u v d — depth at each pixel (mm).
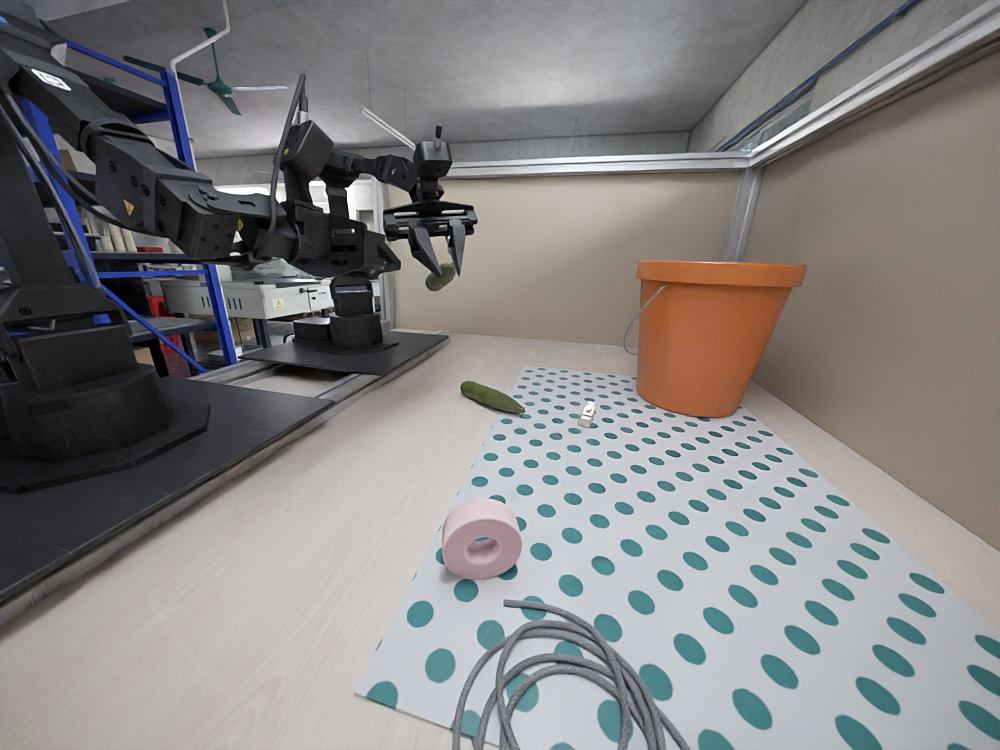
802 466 472
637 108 4525
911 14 1693
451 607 269
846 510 387
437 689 217
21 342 328
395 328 1337
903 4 1727
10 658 225
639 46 3217
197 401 528
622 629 255
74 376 368
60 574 273
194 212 252
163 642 240
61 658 227
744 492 415
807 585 293
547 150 5760
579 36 3102
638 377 699
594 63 3524
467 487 412
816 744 193
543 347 1103
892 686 221
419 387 735
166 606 265
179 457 382
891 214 497
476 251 1173
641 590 287
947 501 386
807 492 417
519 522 359
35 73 257
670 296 574
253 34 3167
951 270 408
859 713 207
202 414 466
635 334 1123
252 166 7157
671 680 224
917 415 431
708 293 531
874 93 499
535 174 1039
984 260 374
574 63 3535
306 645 242
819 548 333
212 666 227
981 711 208
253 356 768
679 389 609
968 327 384
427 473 442
